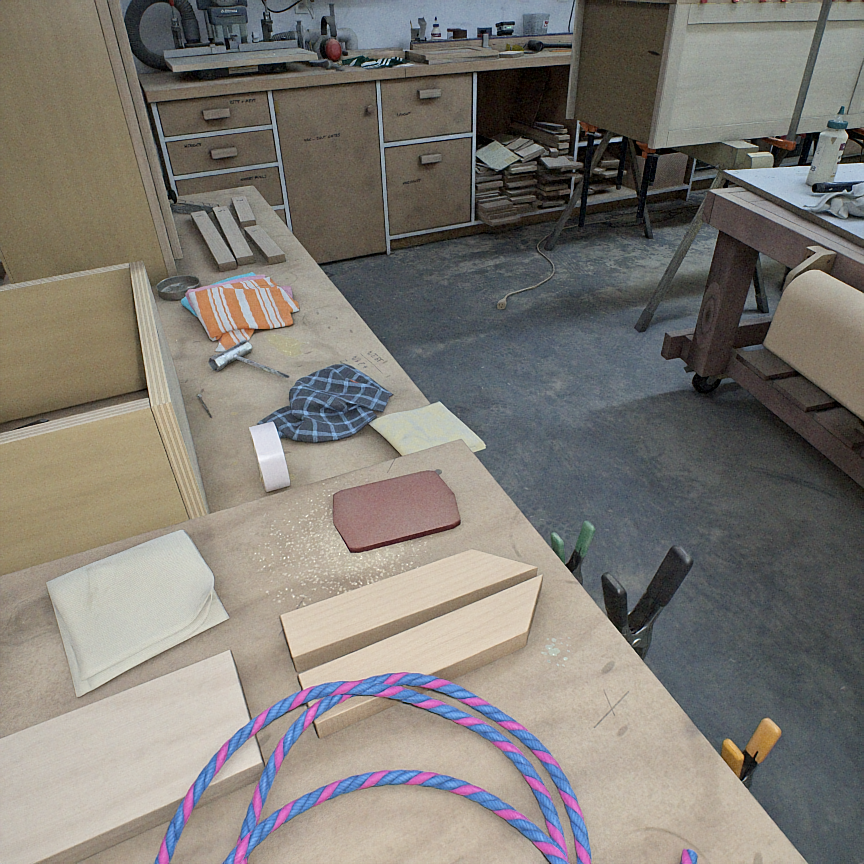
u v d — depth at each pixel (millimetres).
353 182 3045
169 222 1274
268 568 503
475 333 2609
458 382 2310
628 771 370
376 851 339
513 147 3531
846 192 1534
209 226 1543
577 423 2092
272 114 2730
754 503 1767
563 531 1699
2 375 871
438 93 2956
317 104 2786
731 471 1880
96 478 601
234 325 1100
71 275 849
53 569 506
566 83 3362
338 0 3183
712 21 2035
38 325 857
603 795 359
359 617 441
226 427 896
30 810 339
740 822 345
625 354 2448
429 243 3455
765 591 1520
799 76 2276
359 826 349
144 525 653
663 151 3997
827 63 2287
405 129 3014
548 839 329
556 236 3292
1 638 453
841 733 1231
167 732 375
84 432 572
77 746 369
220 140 2701
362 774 365
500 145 3509
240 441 869
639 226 3616
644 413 2129
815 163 1697
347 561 508
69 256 1209
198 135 2654
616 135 3560
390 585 463
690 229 2433
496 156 3463
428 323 2690
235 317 1122
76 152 1122
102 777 354
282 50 2889
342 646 431
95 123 1111
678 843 338
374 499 555
